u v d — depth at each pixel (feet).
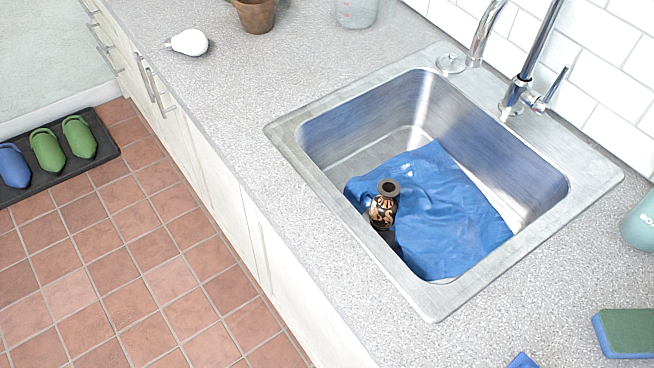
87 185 6.508
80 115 7.242
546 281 2.536
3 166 6.291
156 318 5.436
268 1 3.478
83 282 5.671
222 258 5.899
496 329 2.376
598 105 2.978
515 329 2.378
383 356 2.286
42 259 5.837
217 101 3.280
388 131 3.877
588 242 2.684
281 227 2.697
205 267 5.822
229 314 5.486
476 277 2.532
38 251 5.907
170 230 6.118
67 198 6.375
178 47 3.473
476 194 3.495
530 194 3.265
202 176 4.976
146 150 6.895
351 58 3.581
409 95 3.711
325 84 3.406
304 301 3.822
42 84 6.701
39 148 6.471
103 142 6.942
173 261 5.864
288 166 2.958
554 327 2.389
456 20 3.612
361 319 2.391
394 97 3.624
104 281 5.685
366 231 2.685
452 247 3.244
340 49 3.641
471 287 2.494
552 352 2.315
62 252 5.899
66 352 5.194
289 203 2.795
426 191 3.521
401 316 2.405
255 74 3.452
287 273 3.855
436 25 3.818
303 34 3.740
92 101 7.295
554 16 2.680
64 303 5.513
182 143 4.962
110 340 5.278
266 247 4.056
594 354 2.314
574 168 2.989
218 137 3.086
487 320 2.402
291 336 5.349
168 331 5.351
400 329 2.365
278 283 4.370
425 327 2.374
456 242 3.258
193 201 6.389
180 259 5.882
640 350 2.224
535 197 3.240
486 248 3.255
